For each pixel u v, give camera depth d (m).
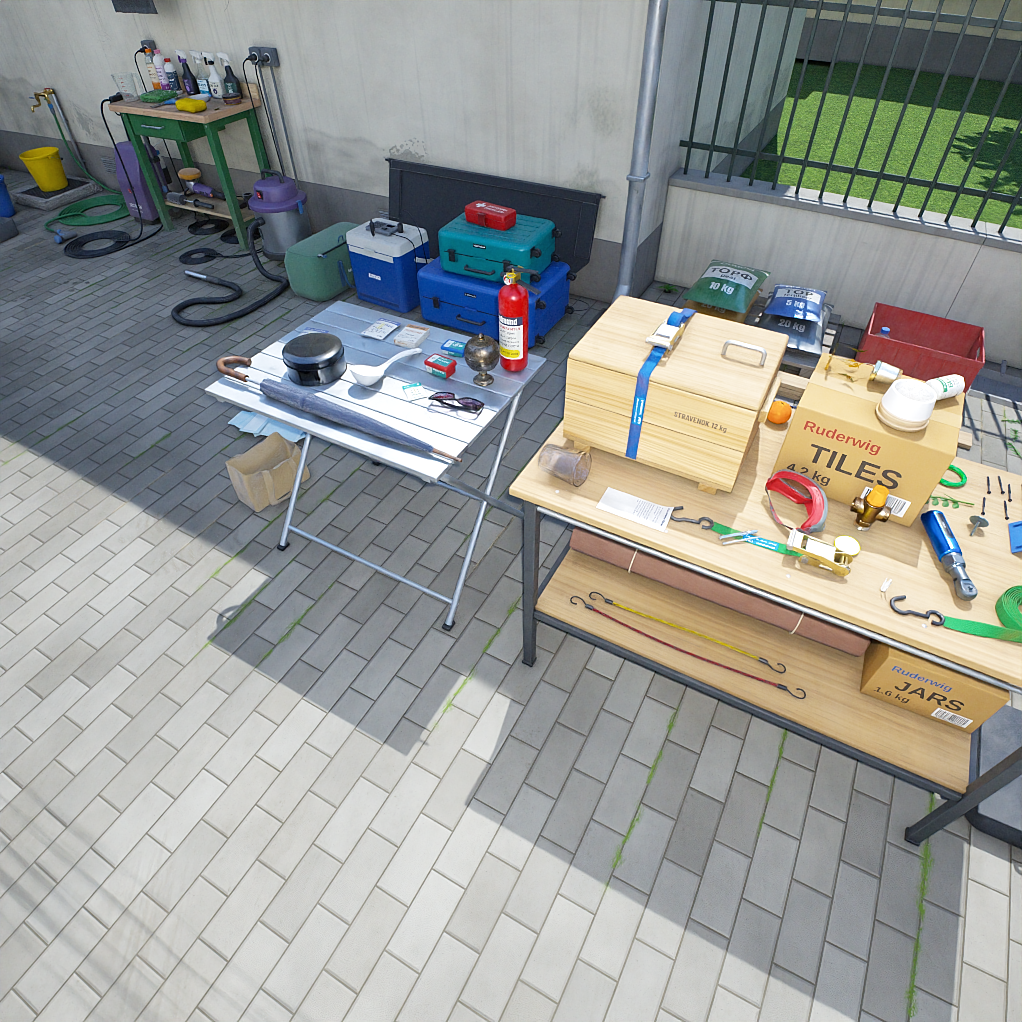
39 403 2.918
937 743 1.427
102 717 1.805
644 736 1.762
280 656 1.951
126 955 1.390
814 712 1.488
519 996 1.342
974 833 1.560
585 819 1.606
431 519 2.362
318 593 2.122
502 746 1.746
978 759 1.621
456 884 1.502
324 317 2.039
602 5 2.609
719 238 3.391
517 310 1.661
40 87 4.647
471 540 1.958
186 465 2.590
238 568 2.201
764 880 1.498
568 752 1.732
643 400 1.284
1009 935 1.397
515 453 2.624
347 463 2.589
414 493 2.461
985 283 2.908
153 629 2.022
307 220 3.839
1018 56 2.403
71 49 4.235
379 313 2.053
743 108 3.007
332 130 3.666
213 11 3.514
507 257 2.950
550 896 1.482
